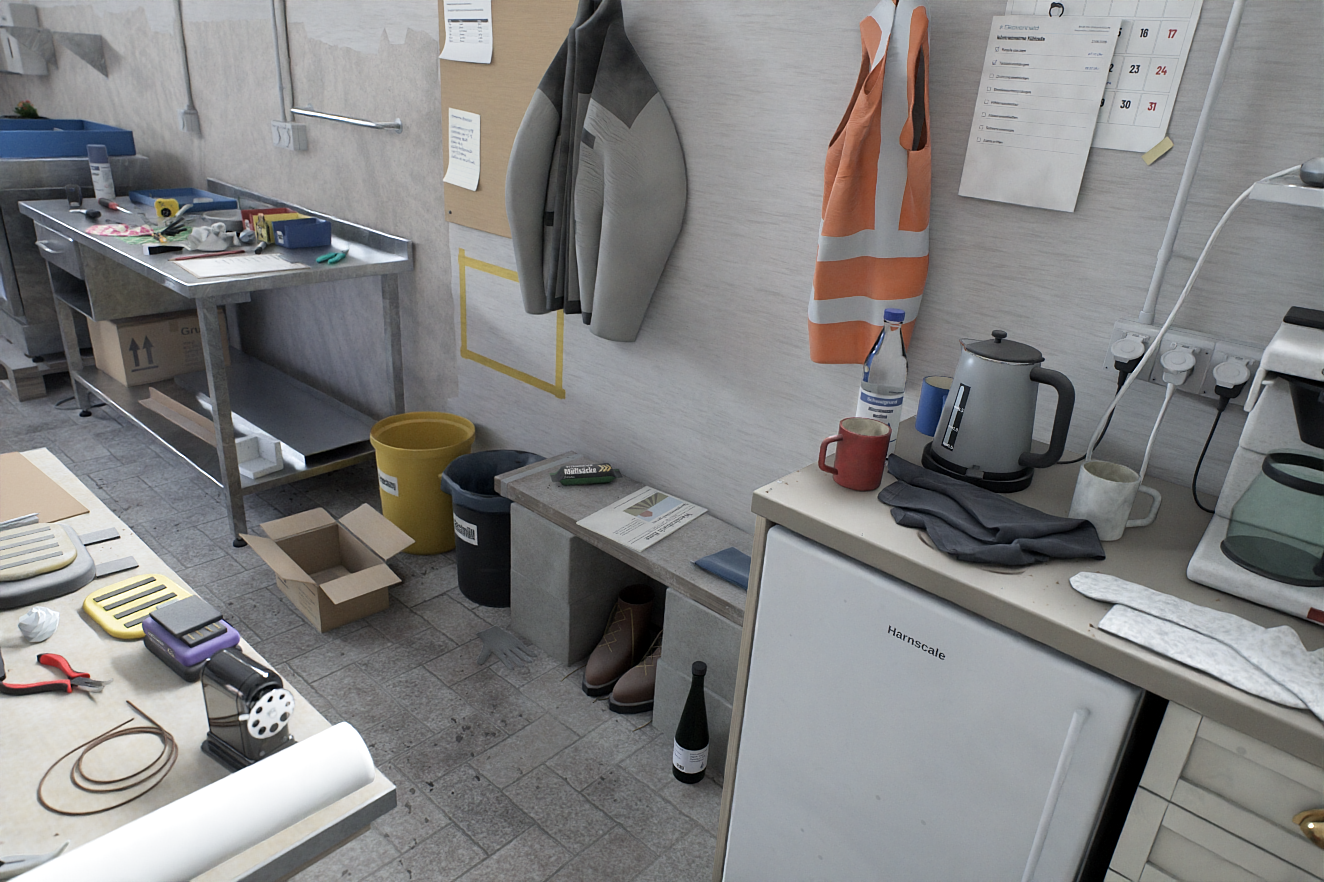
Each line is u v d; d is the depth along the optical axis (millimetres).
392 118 2802
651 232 2076
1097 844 1277
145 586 1277
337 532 2692
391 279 2893
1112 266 1508
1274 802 1008
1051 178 1525
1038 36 1483
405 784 1952
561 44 2210
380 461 2736
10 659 1132
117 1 3991
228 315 4056
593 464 2366
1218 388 1382
